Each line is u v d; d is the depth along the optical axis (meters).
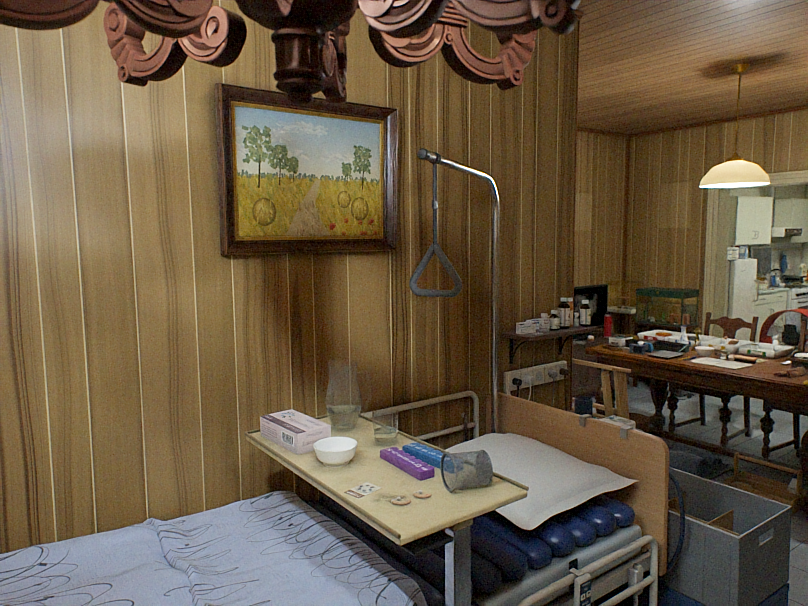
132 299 1.887
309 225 2.217
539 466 2.084
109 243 1.837
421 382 2.600
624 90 4.619
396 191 2.380
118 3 0.684
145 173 1.881
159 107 1.891
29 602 1.427
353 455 1.624
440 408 2.676
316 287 2.263
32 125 1.701
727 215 6.081
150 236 1.903
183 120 1.936
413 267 2.526
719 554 2.129
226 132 1.983
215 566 1.651
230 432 2.109
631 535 2.072
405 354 2.537
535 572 1.825
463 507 1.363
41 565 1.571
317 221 2.234
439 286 2.618
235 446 2.124
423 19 0.679
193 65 1.941
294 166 2.156
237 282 2.081
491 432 2.710
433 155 2.003
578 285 6.398
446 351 2.671
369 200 2.358
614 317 6.819
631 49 3.602
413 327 2.551
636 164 6.651
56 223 1.752
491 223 2.772
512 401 2.652
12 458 1.736
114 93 1.815
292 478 2.267
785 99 5.063
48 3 0.642
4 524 1.738
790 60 3.918
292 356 2.227
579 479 2.056
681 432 4.988
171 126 1.916
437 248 2.063
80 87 1.762
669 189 6.368
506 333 2.837
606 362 4.506
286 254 2.181
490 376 2.846
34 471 1.770
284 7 0.648
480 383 2.811
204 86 1.966
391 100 2.396
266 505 2.020
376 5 0.696
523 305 2.943
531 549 1.834
